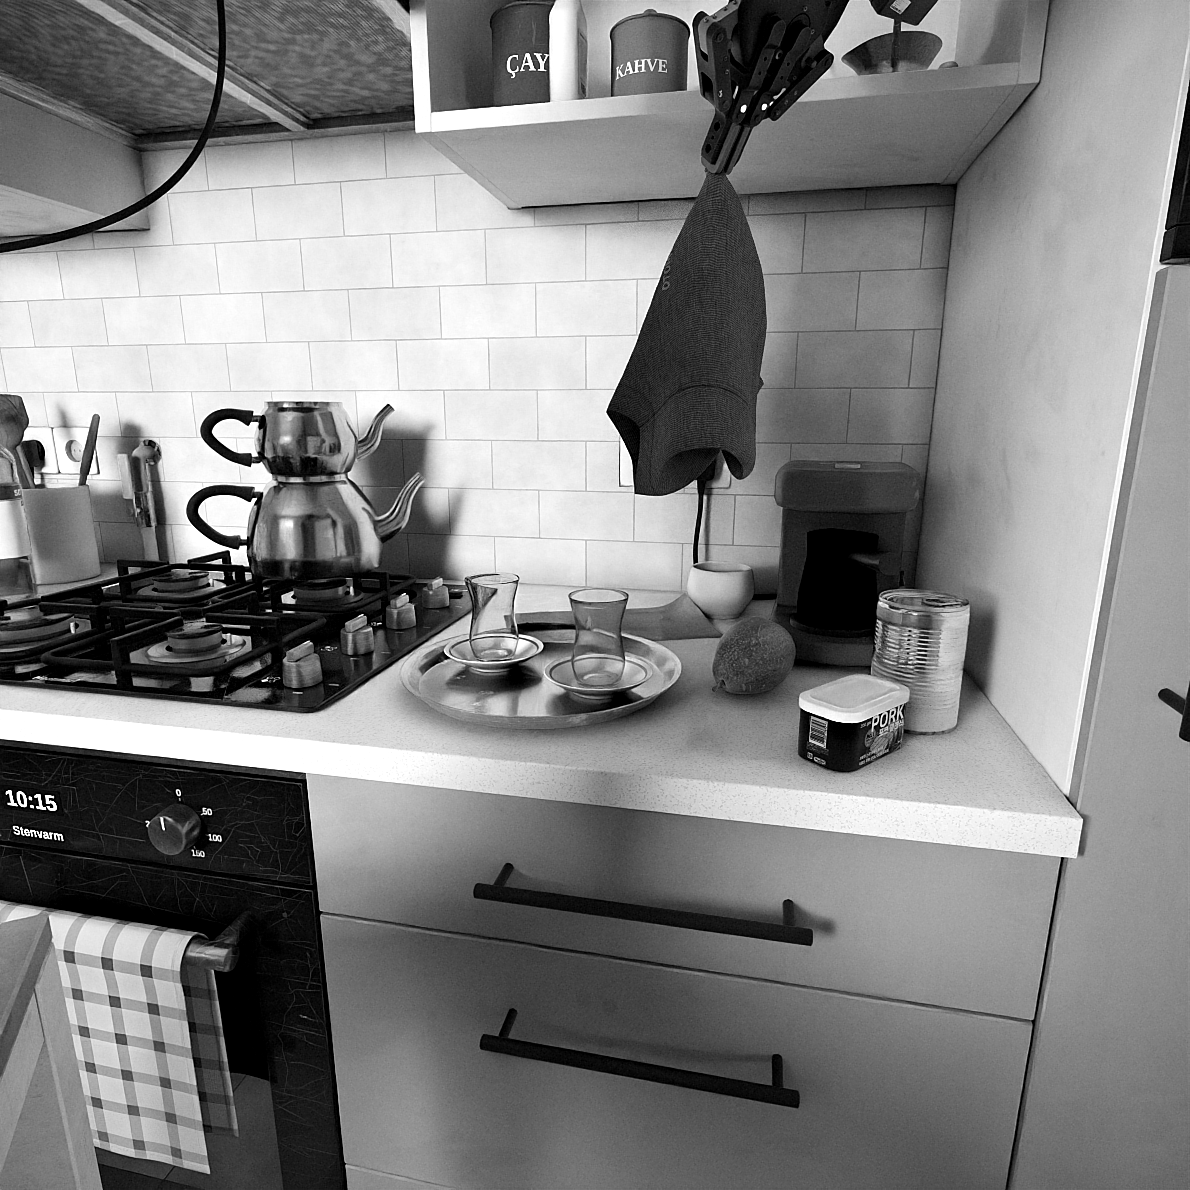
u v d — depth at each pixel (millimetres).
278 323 1190
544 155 854
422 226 1107
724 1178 658
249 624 822
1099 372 518
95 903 743
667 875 600
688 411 591
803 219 999
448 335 1137
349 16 796
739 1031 620
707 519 1118
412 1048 700
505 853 628
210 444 968
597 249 1063
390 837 649
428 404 1169
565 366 1110
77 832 726
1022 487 658
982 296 815
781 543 926
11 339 1301
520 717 622
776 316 1034
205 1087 723
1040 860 534
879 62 841
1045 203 639
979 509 784
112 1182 839
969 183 896
